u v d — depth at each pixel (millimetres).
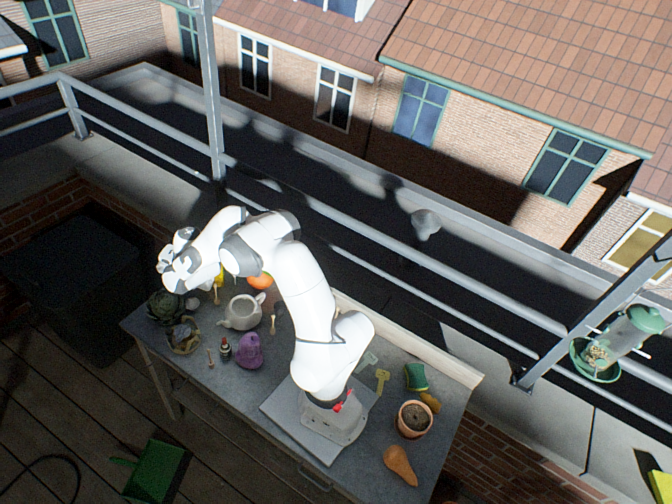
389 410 1298
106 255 1891
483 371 1550
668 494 1300
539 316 1304
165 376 1715
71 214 2217
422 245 2785
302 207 3249
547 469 1487
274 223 970
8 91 1830
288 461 1692
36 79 1910
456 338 1638
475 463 1736
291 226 992
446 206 3341
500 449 1573
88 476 1826
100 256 1883
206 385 1280
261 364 1345
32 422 1948
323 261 1832
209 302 1491
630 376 2547
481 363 1573
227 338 1401
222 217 994
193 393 1835
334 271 1800
